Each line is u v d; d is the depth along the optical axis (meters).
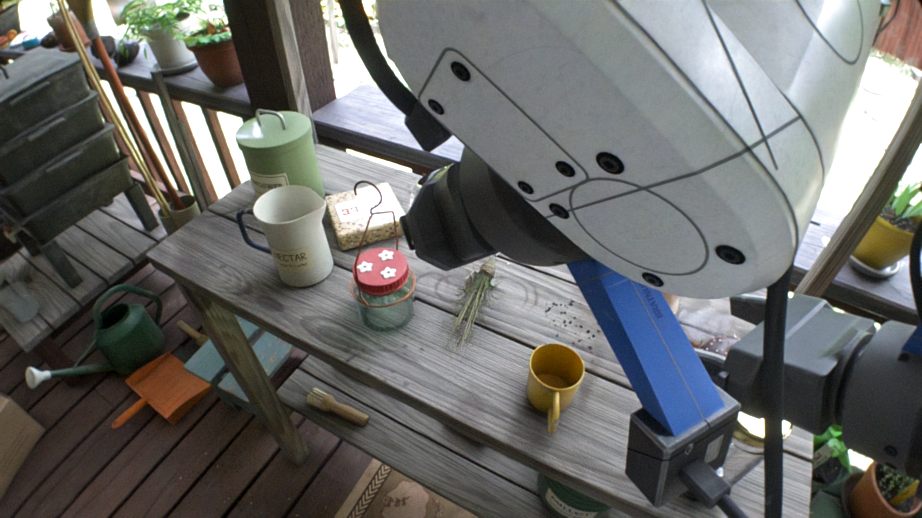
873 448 0.233
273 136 0.709
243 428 1.362
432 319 0.634
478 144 0.115
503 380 0.566
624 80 0.070
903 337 0.233
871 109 5.230
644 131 0.075
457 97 0.103
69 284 1.370
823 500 0.755
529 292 0.671
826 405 0.265
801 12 0.081
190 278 0.688
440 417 0.548
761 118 0.074
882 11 0.303
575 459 0.496
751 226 0.079
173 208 1.343
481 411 0.537
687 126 0.072
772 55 0.078
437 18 0.083
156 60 1.285
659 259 0.108
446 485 0.975
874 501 0.658
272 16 0.771
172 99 1.537
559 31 0.068
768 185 0.074
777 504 0.136
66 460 1.245
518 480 0.983
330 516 1.180
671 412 0.173
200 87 1.211
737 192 0.076
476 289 0.637
